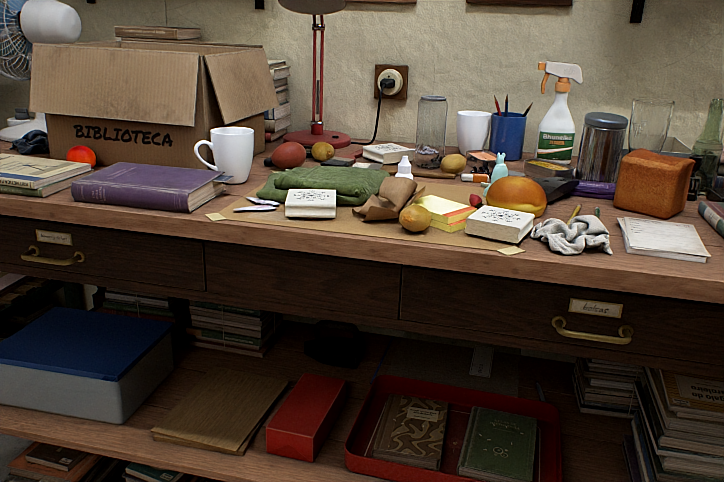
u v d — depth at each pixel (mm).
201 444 1351
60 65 1275
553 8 1501
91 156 1296
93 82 1258
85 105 1266
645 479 1205
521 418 1442
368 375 1649
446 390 1536
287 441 1325
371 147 1467
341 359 1673
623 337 976
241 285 1117
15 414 1450
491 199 1111
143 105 1233
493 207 1048
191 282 1139
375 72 1638
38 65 1288
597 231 982
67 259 1190
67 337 1518
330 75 1685
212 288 1135
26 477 1506
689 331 947
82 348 1473
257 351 1715
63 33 1485
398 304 1054
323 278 1072
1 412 1455
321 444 1370
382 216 1044
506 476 1263
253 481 1277
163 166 1211
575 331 955
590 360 1491
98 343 1496
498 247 961
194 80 1201
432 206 1064
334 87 1694
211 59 1223
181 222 1051
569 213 1139
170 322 1605
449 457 1351
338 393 1456
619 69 1510
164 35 1597
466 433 1387
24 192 1129
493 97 1602
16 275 1999
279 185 1139
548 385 1632
